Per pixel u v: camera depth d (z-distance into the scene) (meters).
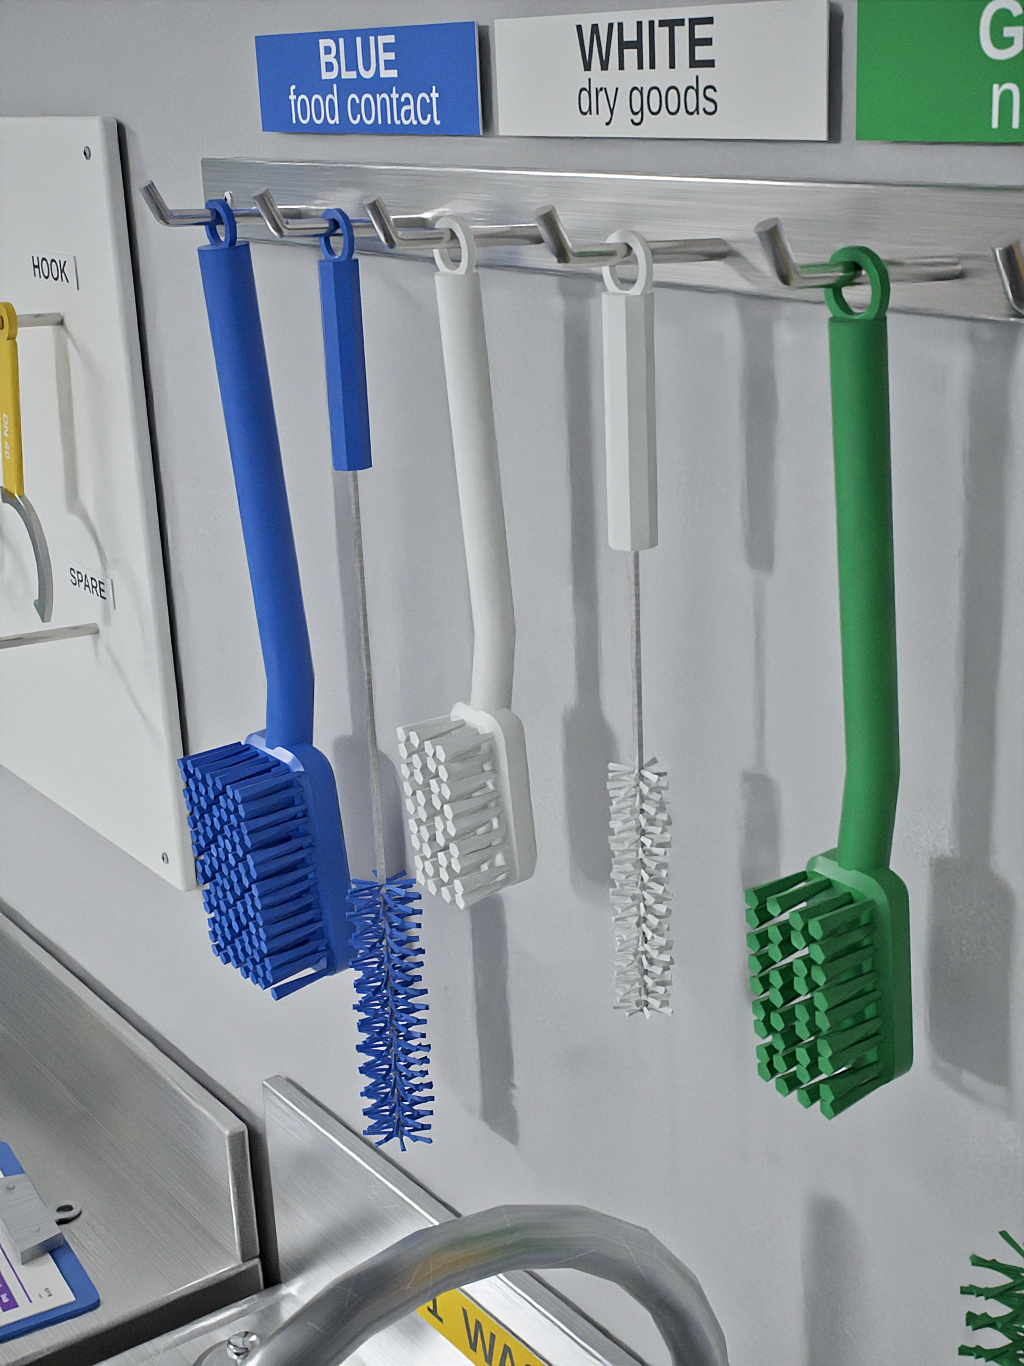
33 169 1.171
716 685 0.767
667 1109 0.863
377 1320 0.645
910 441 0.653
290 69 0.916
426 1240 0.662
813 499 0.698
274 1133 1.191
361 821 1.043
